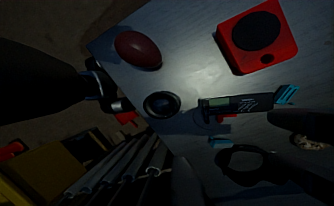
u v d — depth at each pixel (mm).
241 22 154
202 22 180
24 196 637
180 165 69
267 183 240
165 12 183
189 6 176
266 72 185
